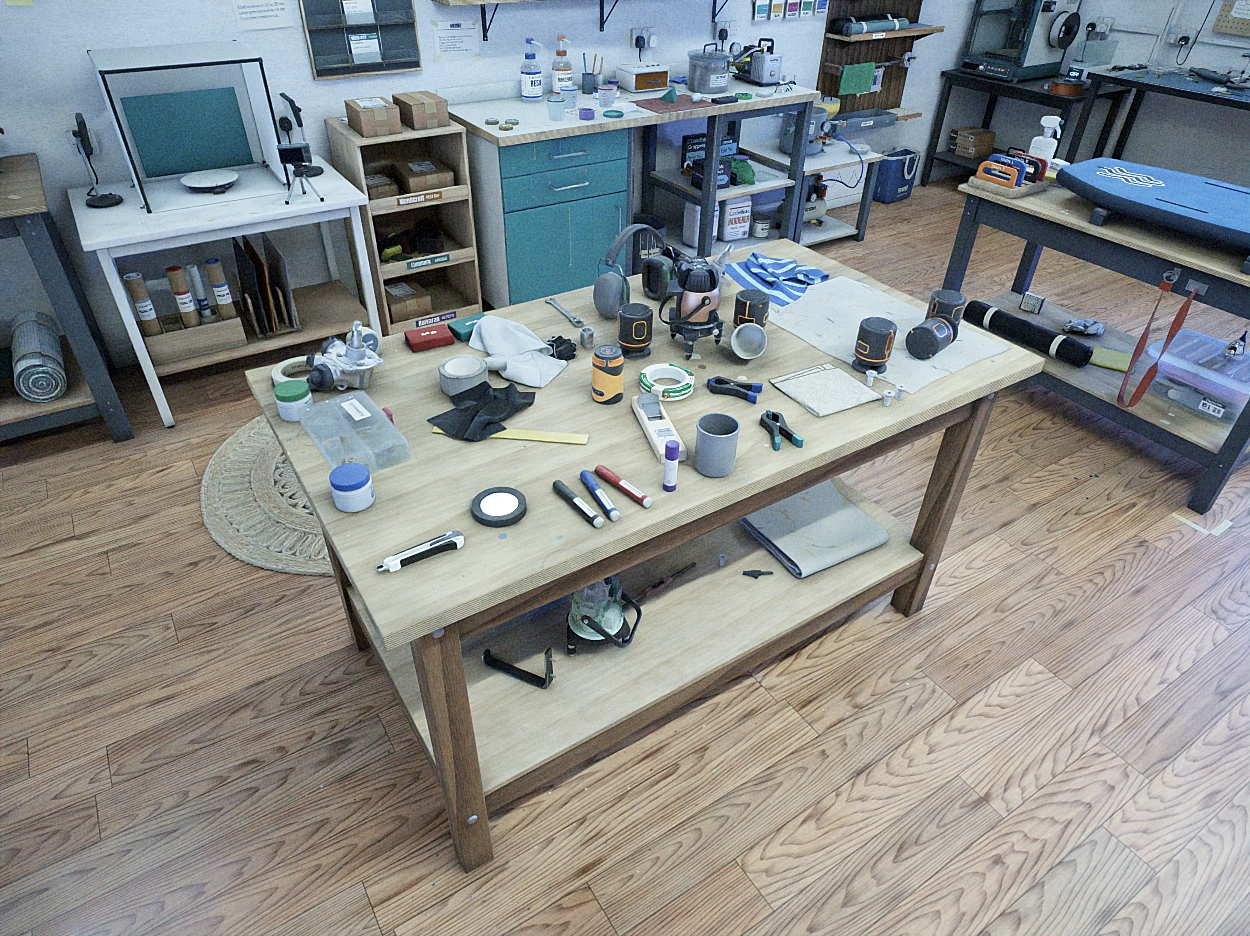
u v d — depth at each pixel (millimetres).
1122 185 2783
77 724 2014
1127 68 4588
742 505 1592
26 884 1696
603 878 1726
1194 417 2820
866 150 4499
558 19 3722
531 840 1792
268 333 3231
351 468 1370
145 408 3193
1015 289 3651
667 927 1648
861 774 1938
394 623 1170
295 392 1566
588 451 1527
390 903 1677
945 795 1897
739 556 2191
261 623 2294
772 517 2276
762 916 1669
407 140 3604
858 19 4573
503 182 3314
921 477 2908
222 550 2536
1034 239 2961
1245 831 1837
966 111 5622
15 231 2504
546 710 1777
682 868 1747
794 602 2055
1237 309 2481
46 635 2245
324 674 2152
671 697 1842
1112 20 4865
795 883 1725
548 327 1942
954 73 5185
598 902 1686
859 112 5033
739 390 1683
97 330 3283
